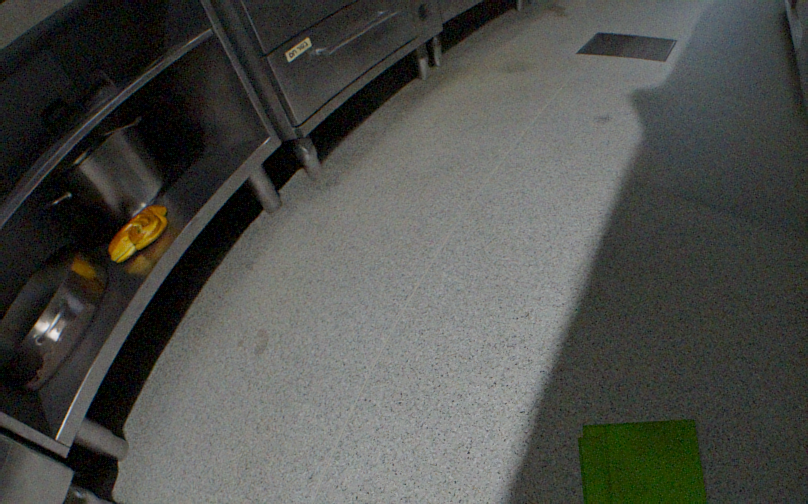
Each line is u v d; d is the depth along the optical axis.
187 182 0.606
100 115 0.281
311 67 0.578
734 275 0.705
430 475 0.589
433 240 0.731
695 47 1.096
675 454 0.596
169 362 0.663
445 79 0.994
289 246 0.748
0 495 0.295
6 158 0.292
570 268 0.703
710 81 0.984
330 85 0.653
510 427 0.611
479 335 0.659
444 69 1.027
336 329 0.669
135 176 0.513
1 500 0.297
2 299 0.424
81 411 0.450
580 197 0.767
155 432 0.613
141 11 0.273
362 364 0.645
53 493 0.389
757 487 0.588
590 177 0.790
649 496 0.578
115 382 0.655
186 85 0.462
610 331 0.662
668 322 0.669
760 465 0.598
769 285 0.701
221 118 0.564
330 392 0.630
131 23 0.286
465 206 0.762
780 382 0.639
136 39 0.322
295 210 0.790
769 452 0.604
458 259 0.713
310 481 0.585
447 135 0.863
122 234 0.493
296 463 0.593
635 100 0.917
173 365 0.660
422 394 0.627
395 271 0.707
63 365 0.456
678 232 0.737
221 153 0.634
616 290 0.688
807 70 0.679
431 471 0.590
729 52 1.090
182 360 0.663
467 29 1.187
